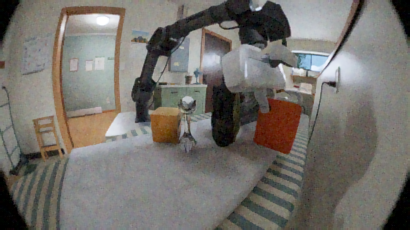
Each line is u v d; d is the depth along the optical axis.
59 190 0.064
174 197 0.124
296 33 2.236
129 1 1.221
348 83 0.198
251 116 0.386
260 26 0.205
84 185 0.096
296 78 2.827
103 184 0.113
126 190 0.117
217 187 0.145
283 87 0.264
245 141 0.275
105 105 2.983
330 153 0.253
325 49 2.033
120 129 0.420
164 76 2.011
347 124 0.179
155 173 0.161
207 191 0.138
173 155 0.212
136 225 0.076
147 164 0.177
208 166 0.189
